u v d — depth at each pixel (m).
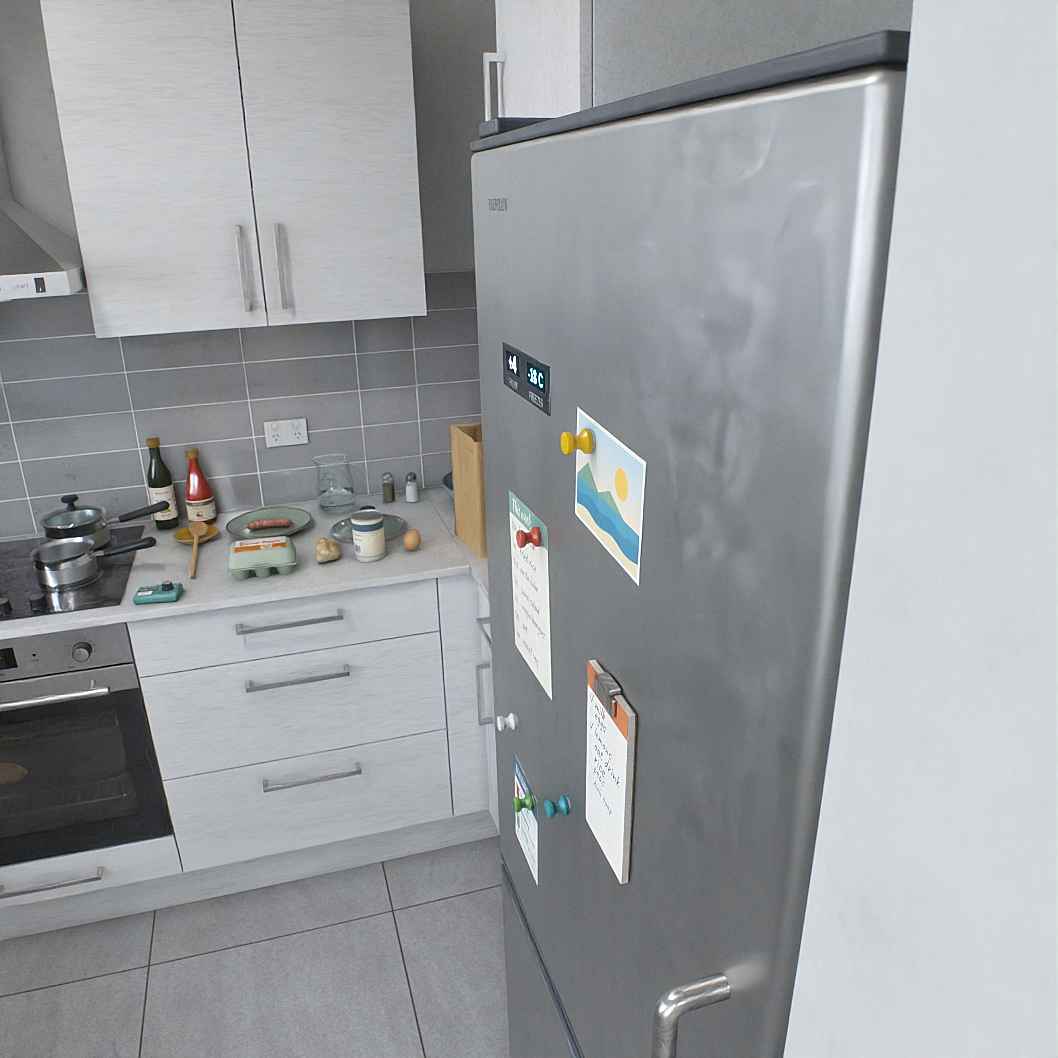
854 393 0.406
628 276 0.628
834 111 0.385
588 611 0.813
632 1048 0.851
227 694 1.985
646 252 0.594
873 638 0.377
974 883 0.332
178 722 1.971
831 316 0.408
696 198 0.517
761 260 0.459
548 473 0.880
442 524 2.301
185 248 1.891
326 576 1.997
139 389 2.249
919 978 0.371
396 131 1.941
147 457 2.314
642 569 0.674
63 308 2.127
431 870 2.309
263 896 2.224
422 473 2.571
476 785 2.290
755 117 0.446
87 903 2.114
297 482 2.464
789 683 0.487
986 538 0.307
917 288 0.324
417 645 2.093
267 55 1.810
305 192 1.928
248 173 1.878
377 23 1.852
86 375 2.198
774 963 0.544
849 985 0.426
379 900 2.209
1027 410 0.282
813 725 0.474
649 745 0.706
